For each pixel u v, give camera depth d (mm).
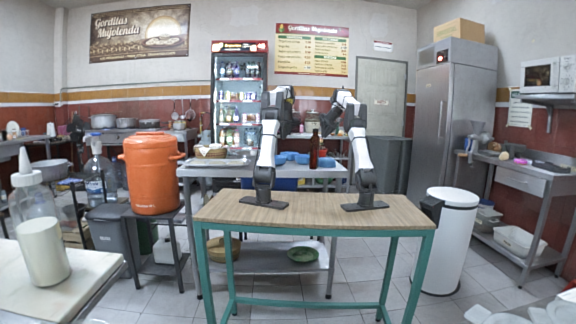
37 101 3043
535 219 1821
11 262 306
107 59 3493
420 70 2704
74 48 3393
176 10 3450
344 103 1208
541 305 262
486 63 2192
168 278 1659
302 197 1148
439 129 2332
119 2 3327
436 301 1464
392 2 3566
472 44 2143
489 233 1962
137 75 3603
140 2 3367
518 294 1409
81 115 3623
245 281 1712
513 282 1545
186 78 3688
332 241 1471
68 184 1419
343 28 3711
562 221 1555
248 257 1608
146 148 1332
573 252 1429
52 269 278
